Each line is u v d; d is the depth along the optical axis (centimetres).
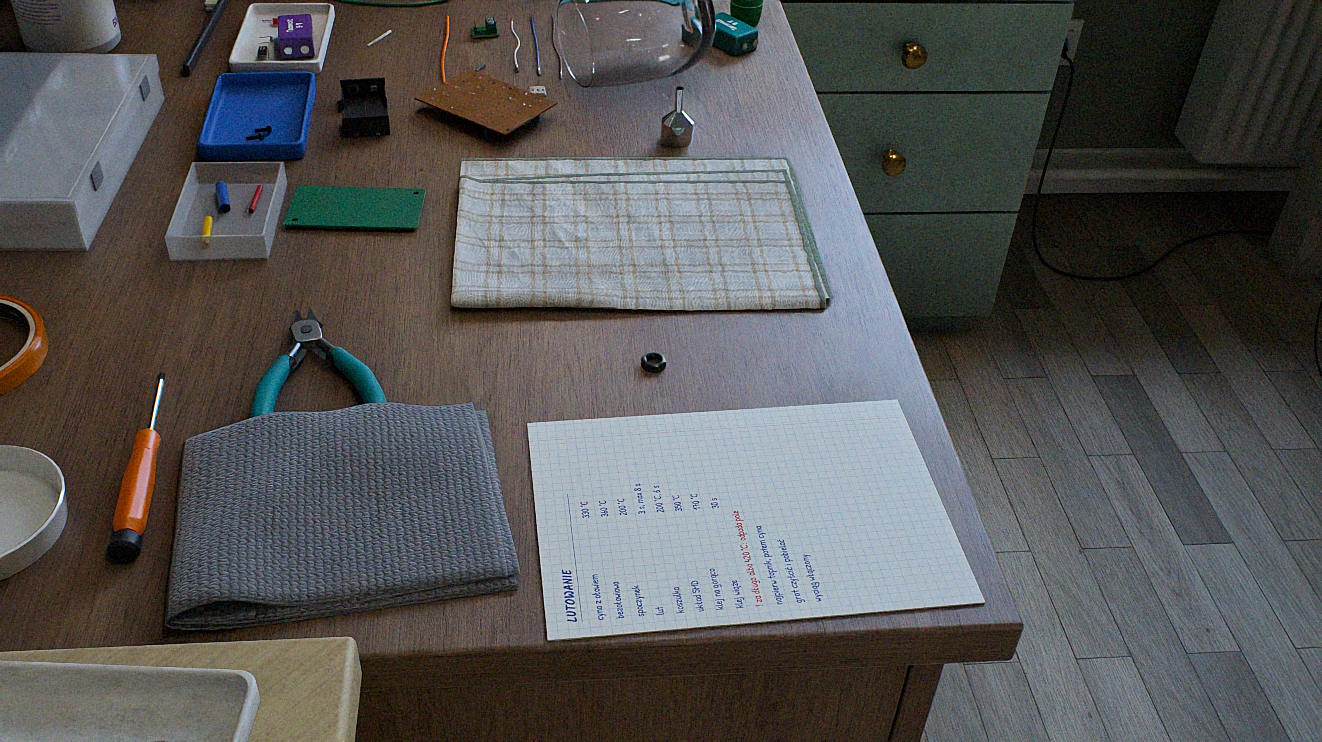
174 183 85.7
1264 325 206.7
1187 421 187.4
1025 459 179.5
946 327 201.3
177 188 85.2
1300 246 213.2
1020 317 205.5
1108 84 223.2
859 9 160.2
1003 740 143.4
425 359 72.5
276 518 60.4
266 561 58.7
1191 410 189.4
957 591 60.7
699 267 79.9
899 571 61.5
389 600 58.6
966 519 64.6
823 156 92.2
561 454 66.8
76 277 77.1
